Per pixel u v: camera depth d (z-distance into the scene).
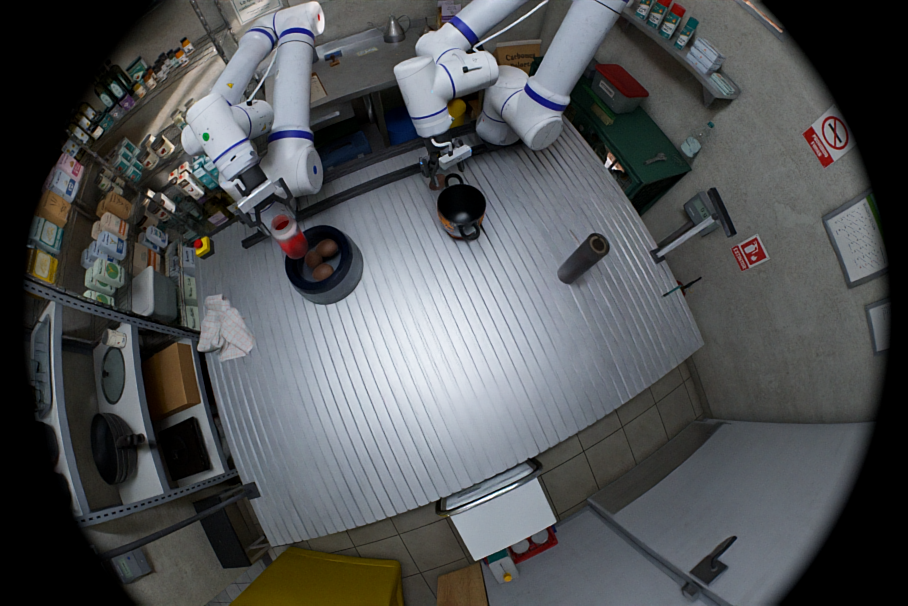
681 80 0.984
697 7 0.616
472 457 0.854
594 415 0.903
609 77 1.152
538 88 0.730
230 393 0.866
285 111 0.697
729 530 0.683
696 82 0.913
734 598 0.390
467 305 0.966
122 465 0.596
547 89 0.722
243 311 0.937
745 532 0.611
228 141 0.444
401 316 0.963
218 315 0.885
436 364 0.919
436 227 1.034
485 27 0.555
